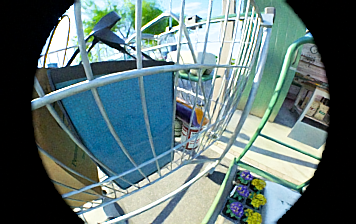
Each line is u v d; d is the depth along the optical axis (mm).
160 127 181
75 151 123
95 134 94
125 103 119
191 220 360
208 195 501
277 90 262
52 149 64
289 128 1030
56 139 80
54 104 86
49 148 58
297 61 674
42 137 51
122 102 115
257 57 1042
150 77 132
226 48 566
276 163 613
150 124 162
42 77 56
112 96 101
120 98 111
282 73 231
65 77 53
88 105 80
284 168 543
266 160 671
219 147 899
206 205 440
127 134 134
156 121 169
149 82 133
